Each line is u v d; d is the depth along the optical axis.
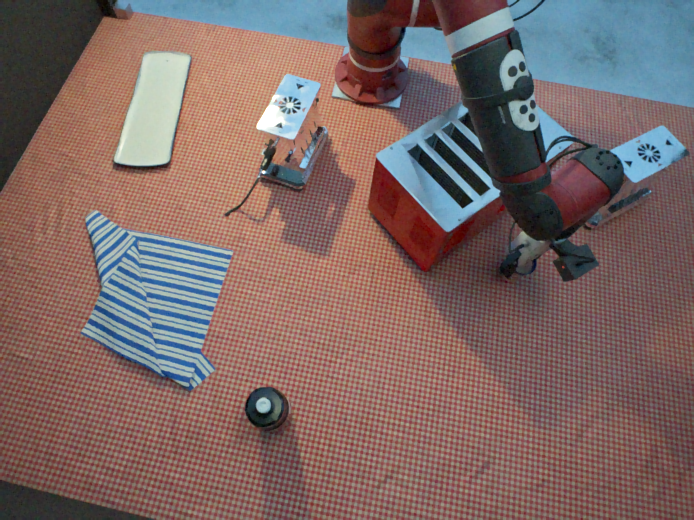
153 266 1.039
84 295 1.009
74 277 1.025
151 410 0.916
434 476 0.879
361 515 0.850
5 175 1.111
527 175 0.634
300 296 1.019
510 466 0.889
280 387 0.940
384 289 1.029
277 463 0.883
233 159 1.160
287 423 0.852
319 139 1.113
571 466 0.890
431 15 0.924
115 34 1.327
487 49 0.575
